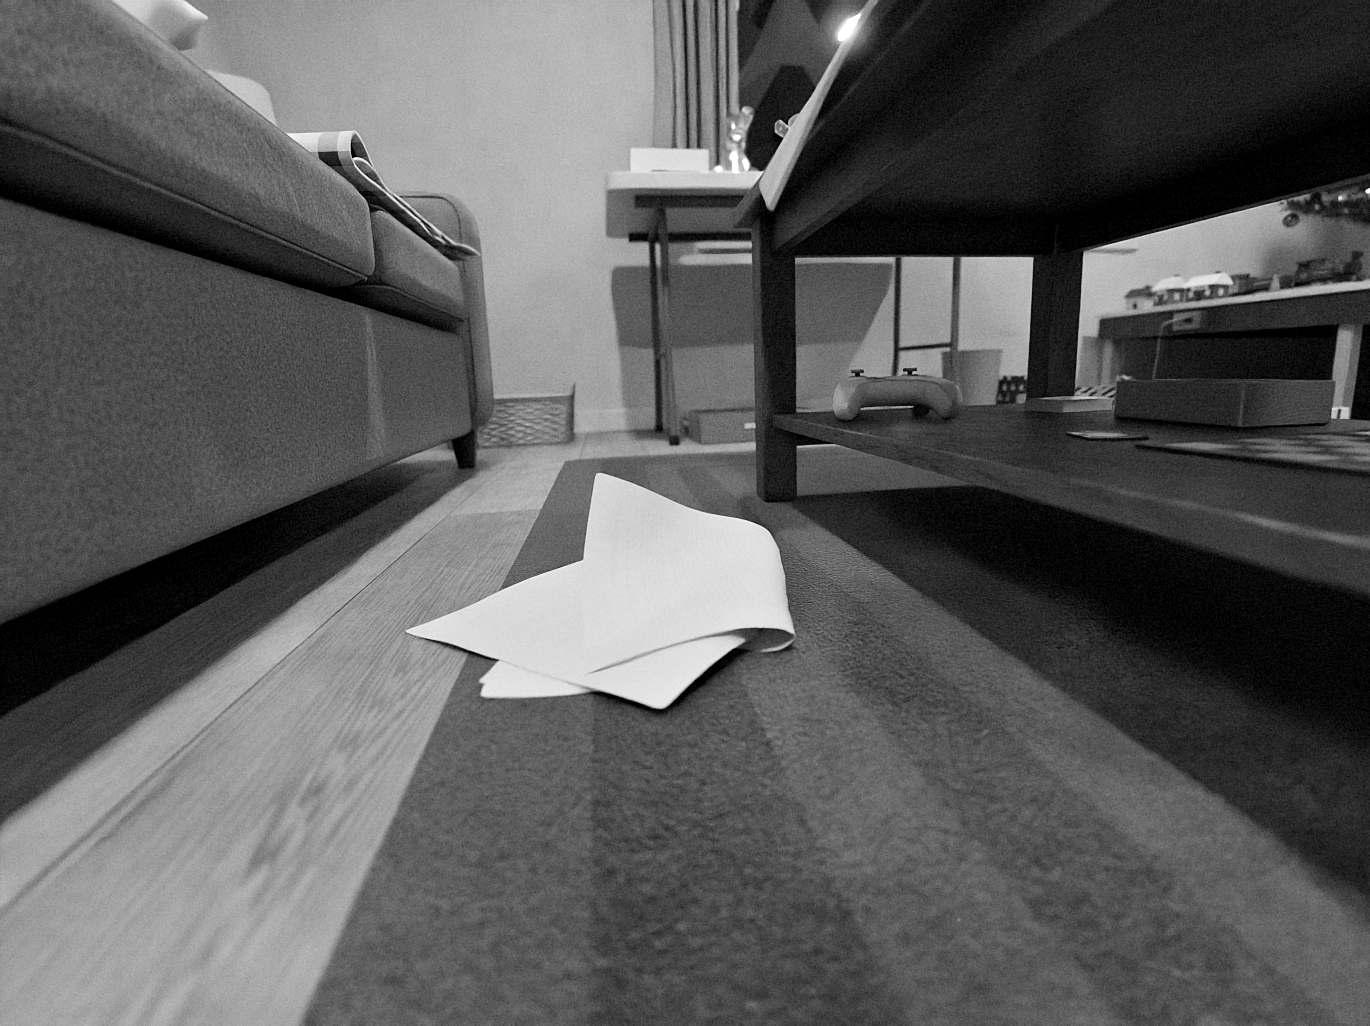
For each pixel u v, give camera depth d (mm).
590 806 285
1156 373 2725
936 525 770
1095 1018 178
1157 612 474
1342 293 1668
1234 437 476
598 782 302
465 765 320
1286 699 342
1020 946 204
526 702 381
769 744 329
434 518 961
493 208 2247
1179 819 257
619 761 319
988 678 387
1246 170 652
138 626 546
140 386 389
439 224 1315
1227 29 391
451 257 1262
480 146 2202
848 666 413
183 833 281
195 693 418
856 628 473
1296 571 217
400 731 366
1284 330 2683
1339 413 1548
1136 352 2693
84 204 372
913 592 542
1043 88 482
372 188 804
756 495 1006
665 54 2103
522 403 1955
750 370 2484
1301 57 425
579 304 2351
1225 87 478
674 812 279
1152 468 349
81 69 316
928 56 430
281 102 2089
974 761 305
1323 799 261
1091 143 607
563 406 1983
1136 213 800
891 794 285
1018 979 192
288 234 554
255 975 210
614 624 473
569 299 2343
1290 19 376
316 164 608
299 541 845
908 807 275
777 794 288
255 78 2063
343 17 2064
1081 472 345
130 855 267
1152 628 446
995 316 2576
